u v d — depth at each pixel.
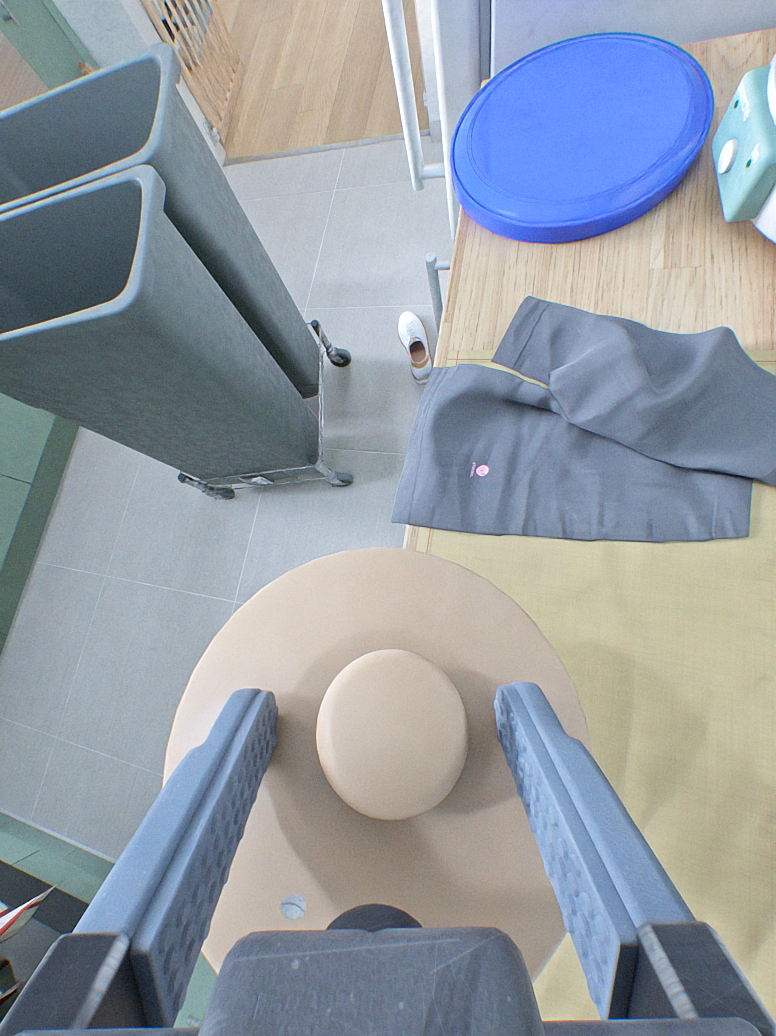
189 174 0.719
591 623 0.297
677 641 0.281
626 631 0.290
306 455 1.182
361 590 0.137
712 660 0.274
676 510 0.298
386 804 0.084
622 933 0.053
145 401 0.810
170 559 1.491
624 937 0.053
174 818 0.070
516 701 0.099
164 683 1.382
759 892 0.243
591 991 0.059
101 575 1.553
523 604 0.311
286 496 1.432
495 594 0.143
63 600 1.569
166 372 0.726
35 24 1.381
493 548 0.326
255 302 0.953
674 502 0.300
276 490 1.448
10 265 0.762
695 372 0.287
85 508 1.649
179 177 0.696
